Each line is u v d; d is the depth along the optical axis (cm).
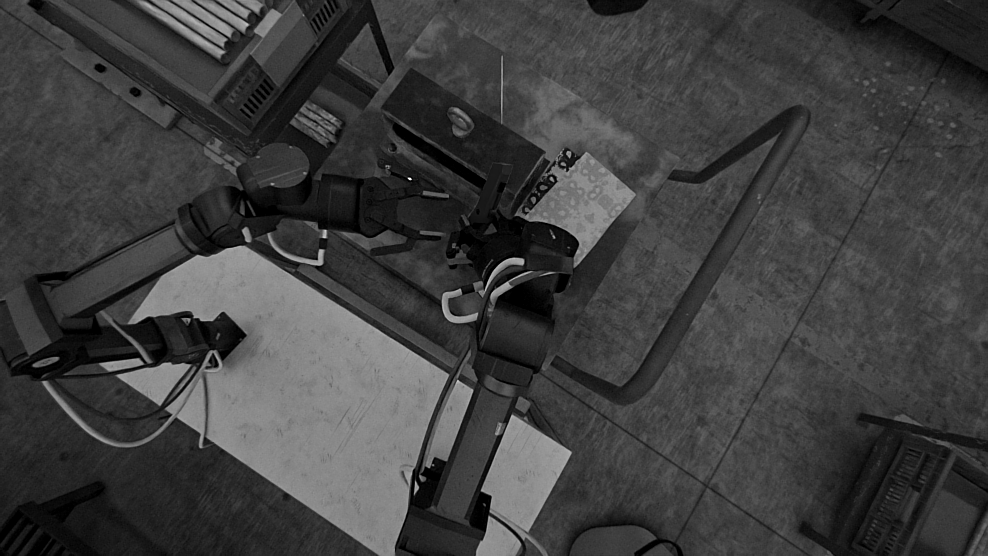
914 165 157.0
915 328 148.3
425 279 89.3
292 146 48.1
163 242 49.0
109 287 48.0
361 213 55.9
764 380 146.0
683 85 162.2
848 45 164.2
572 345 148.1
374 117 94.7
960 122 159.3
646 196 91.7
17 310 47.8
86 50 162.9
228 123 94.7
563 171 92.5
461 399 88.6
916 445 125.3
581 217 90.9
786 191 155.8
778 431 143.5
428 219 91.2
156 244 48.9
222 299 91.9
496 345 36.3
